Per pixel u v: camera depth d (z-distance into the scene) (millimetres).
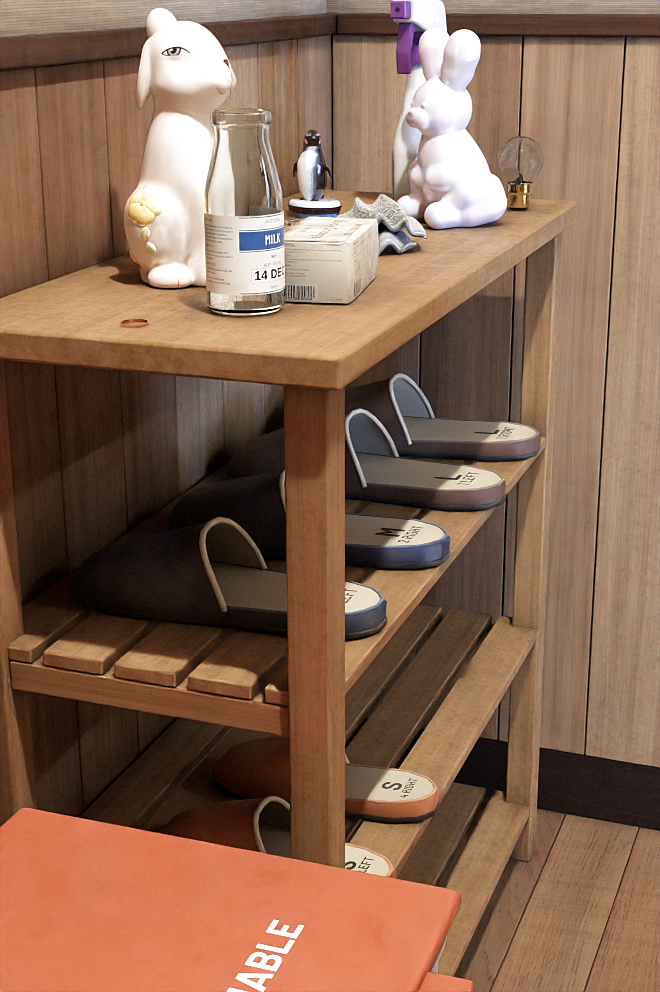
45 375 1206
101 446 1306
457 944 1527
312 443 982
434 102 1384
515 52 1639
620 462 1739
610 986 1583
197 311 1076
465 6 1650
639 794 1860
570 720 1863
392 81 1696
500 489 1411
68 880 978
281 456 1453
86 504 1293
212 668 1091
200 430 1494
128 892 965
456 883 1629
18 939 919
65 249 1214
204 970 889
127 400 1342
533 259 1575
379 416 1560
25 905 952
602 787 1875
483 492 1400
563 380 1733
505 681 1580
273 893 963
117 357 1000
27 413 1187
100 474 1310
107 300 1114
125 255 1292
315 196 1479
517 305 1725
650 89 1602
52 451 1229
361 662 1102
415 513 1405
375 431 1505
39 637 1144
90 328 1026
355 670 1091
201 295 1130
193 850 1011
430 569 1270
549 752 1886
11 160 1127
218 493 1320
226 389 1542
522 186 1506
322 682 1036
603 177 1647
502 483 1419
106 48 1222
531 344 1604
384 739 1462
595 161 1645
